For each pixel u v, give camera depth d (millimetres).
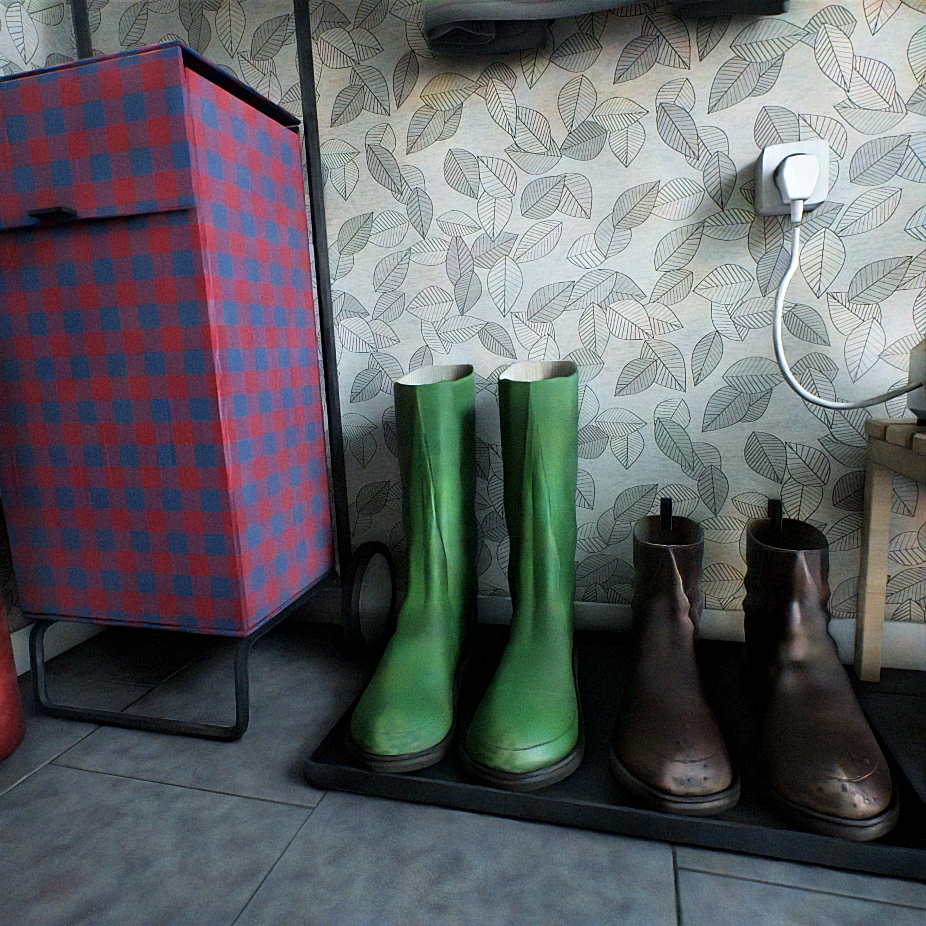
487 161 780
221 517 621
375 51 793
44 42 863
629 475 797
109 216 586
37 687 719
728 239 723
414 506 703
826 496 741
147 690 772
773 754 530
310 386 763
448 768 594
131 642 912
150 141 560
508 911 444
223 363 602
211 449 610
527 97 755
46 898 472
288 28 818
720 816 518
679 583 645
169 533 641
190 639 914
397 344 849
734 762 557
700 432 766
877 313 697
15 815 562
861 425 719
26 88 584
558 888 461
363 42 795
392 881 473
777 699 574
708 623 794
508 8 663
